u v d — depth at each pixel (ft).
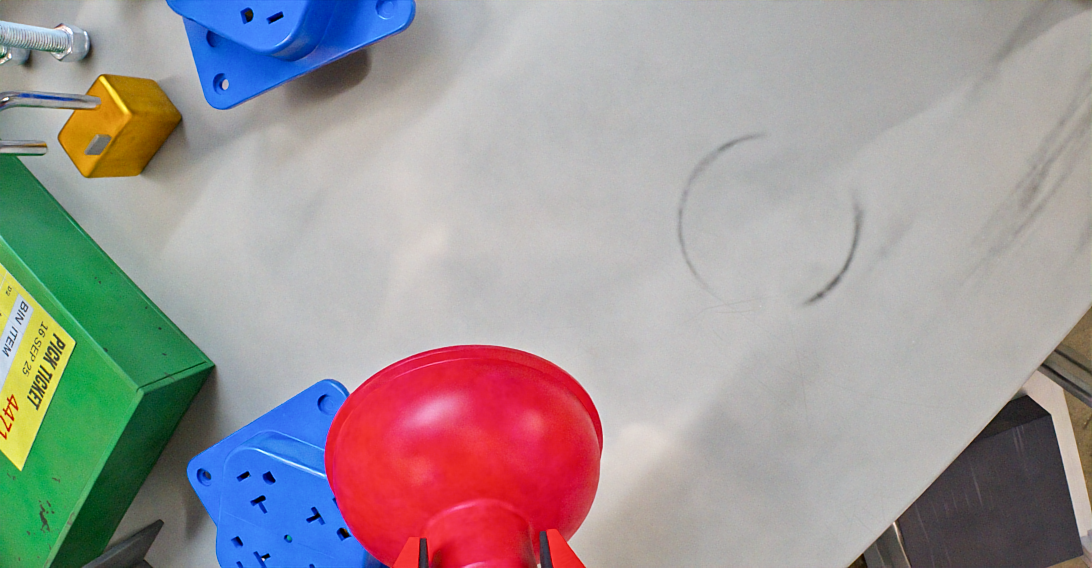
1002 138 0.944
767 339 1.048
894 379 1.019
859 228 1.001
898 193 0.984
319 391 1.100
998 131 0.944
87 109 1.029
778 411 1.059
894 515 1.046
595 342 1.099
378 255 1.149
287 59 1.017
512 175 1.089
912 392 1.016
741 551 1.100
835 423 1.045
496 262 1.112
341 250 1.161
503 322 1.123
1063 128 0.924
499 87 1.074
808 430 1.054
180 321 1.245
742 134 1.015
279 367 1.215
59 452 1.341
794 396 1.052
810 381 1.044
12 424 1.357
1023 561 3.431
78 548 1.239
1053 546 3.389
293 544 1.076
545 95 1.062
